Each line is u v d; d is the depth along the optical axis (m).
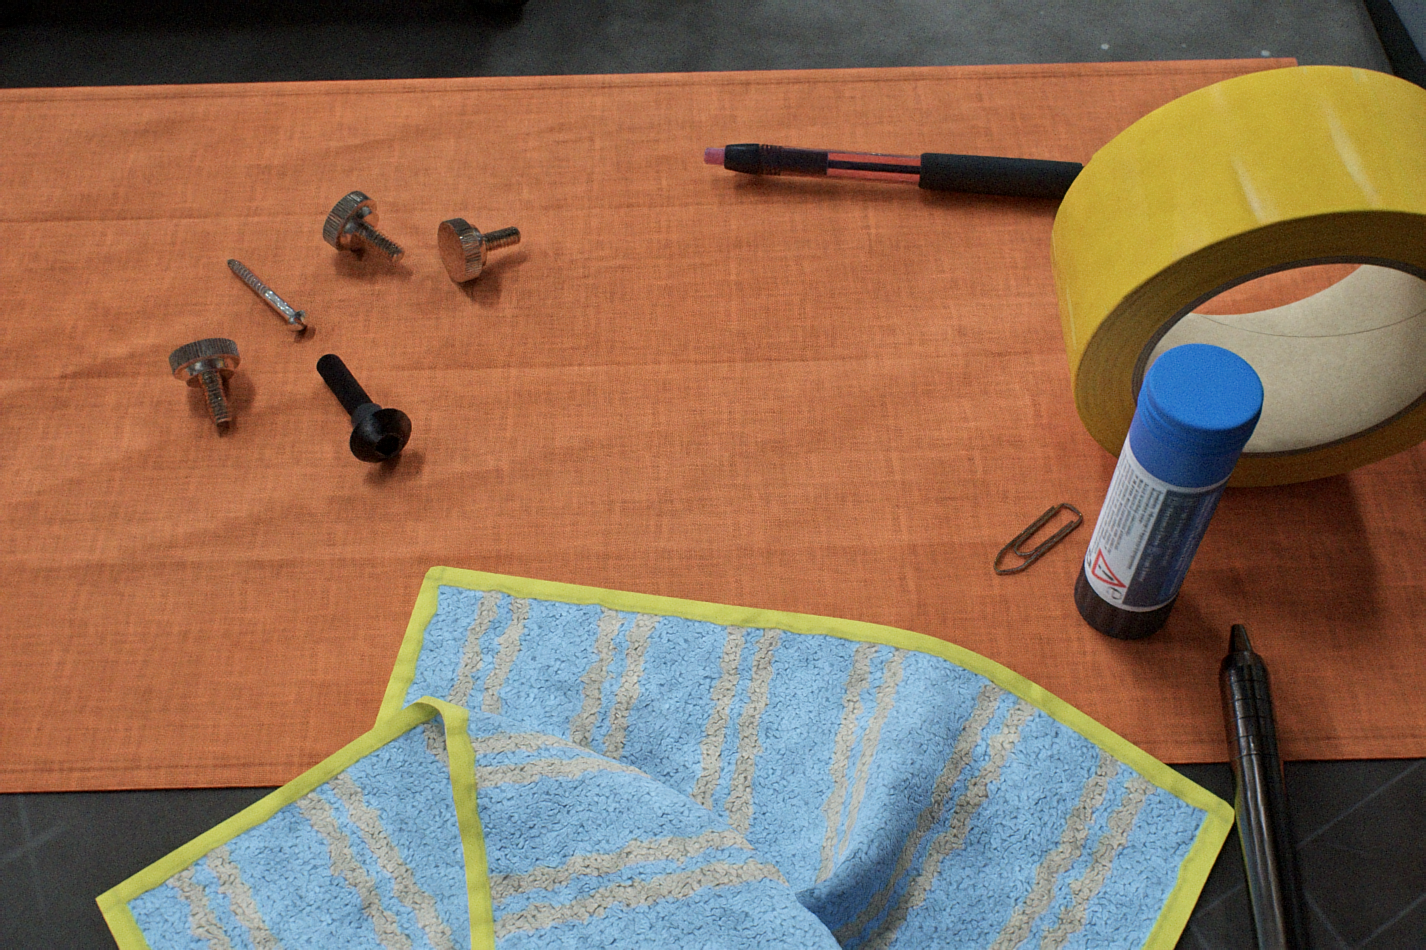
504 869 0.355
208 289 0.484
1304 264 0.358
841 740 0.387
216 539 0.429
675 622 0.409
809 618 0.409
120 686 0.402
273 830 0.376
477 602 0.413
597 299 0.480
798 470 0.440
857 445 0.445
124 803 0.384
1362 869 0.370
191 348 0.444
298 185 0.511
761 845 0.373
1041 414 0.451
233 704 0.398
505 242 0.484
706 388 0.458
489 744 0.366
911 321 0.473
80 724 0.396
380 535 0.429
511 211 0.503
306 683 0.402
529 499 0.435
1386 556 0.420
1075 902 0.364
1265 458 0.422
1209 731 0.390
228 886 0.368
